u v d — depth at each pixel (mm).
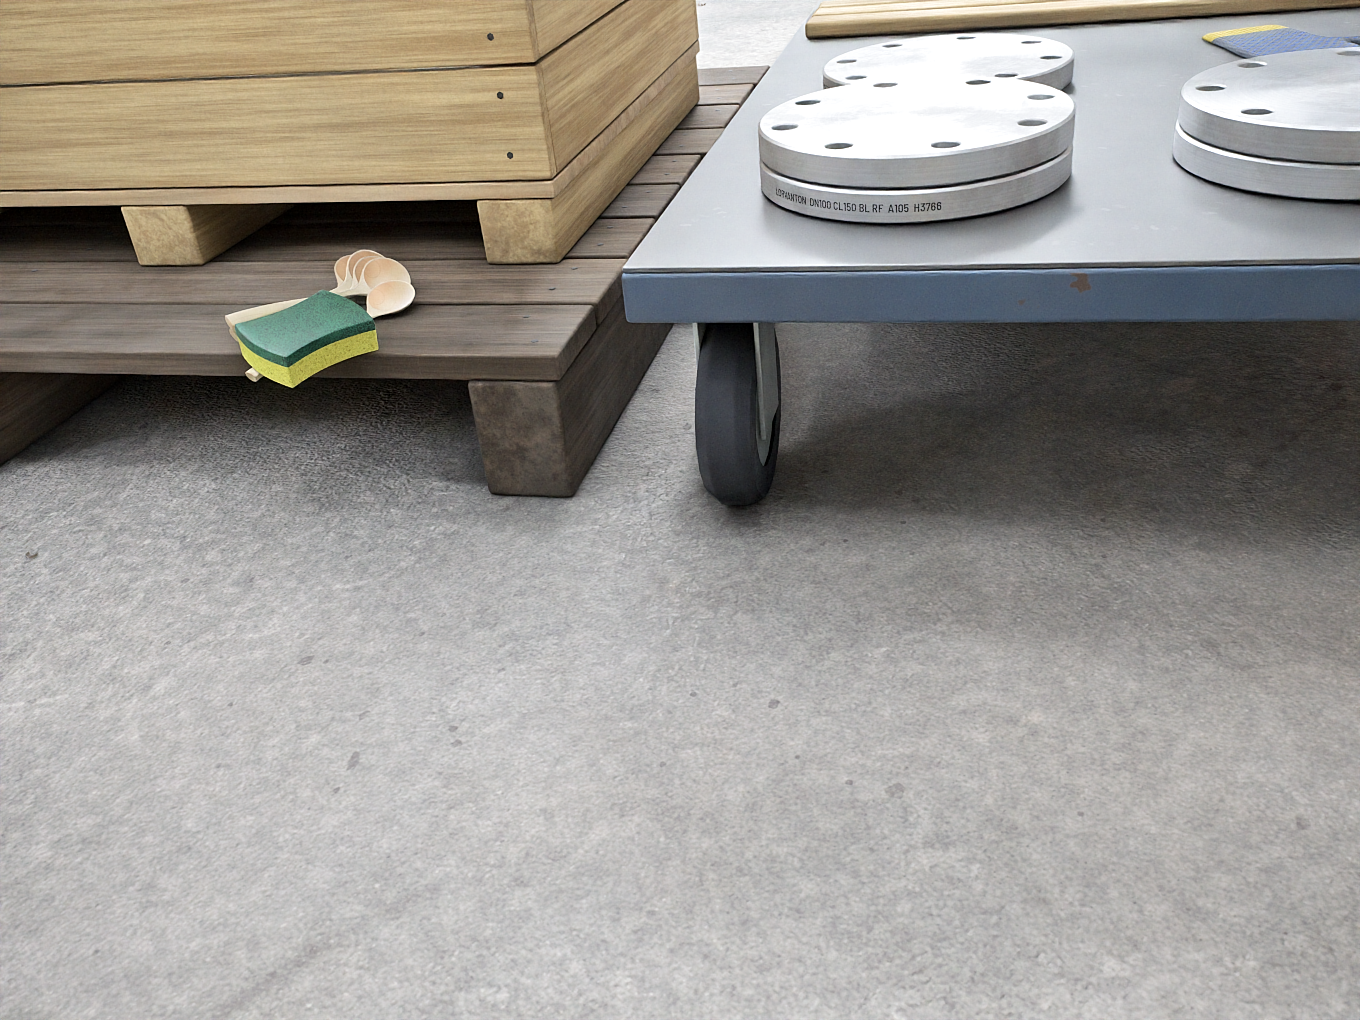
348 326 957
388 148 1095
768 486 964
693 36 1544
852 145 865
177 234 1189
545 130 1056
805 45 1412
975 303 789
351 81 1071
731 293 823
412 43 1042
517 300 1049
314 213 1328
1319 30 1222
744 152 1051
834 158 848
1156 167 908
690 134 1473
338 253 1203
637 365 1166
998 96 937
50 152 1174
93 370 1045
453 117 1067
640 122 1349
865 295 803
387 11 1033
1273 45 1161
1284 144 808
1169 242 777
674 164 1367
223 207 1230
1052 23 1366
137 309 1113
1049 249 787
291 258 1205
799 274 806
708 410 878
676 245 861
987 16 1379
